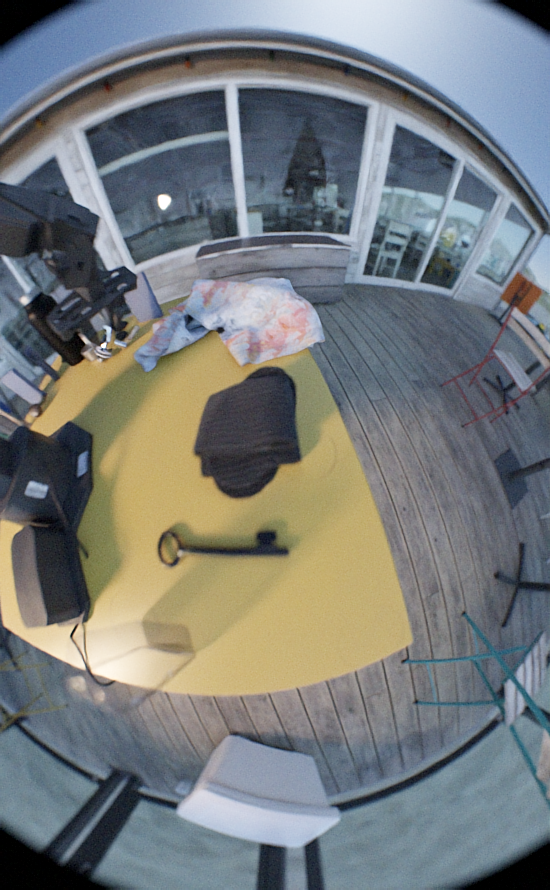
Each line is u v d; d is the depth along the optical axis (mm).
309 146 1597
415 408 1107
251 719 359
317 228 2624
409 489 881
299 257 1165
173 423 206
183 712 330
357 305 1686
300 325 255
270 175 4209
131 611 113
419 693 357
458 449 975
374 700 385
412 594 645
